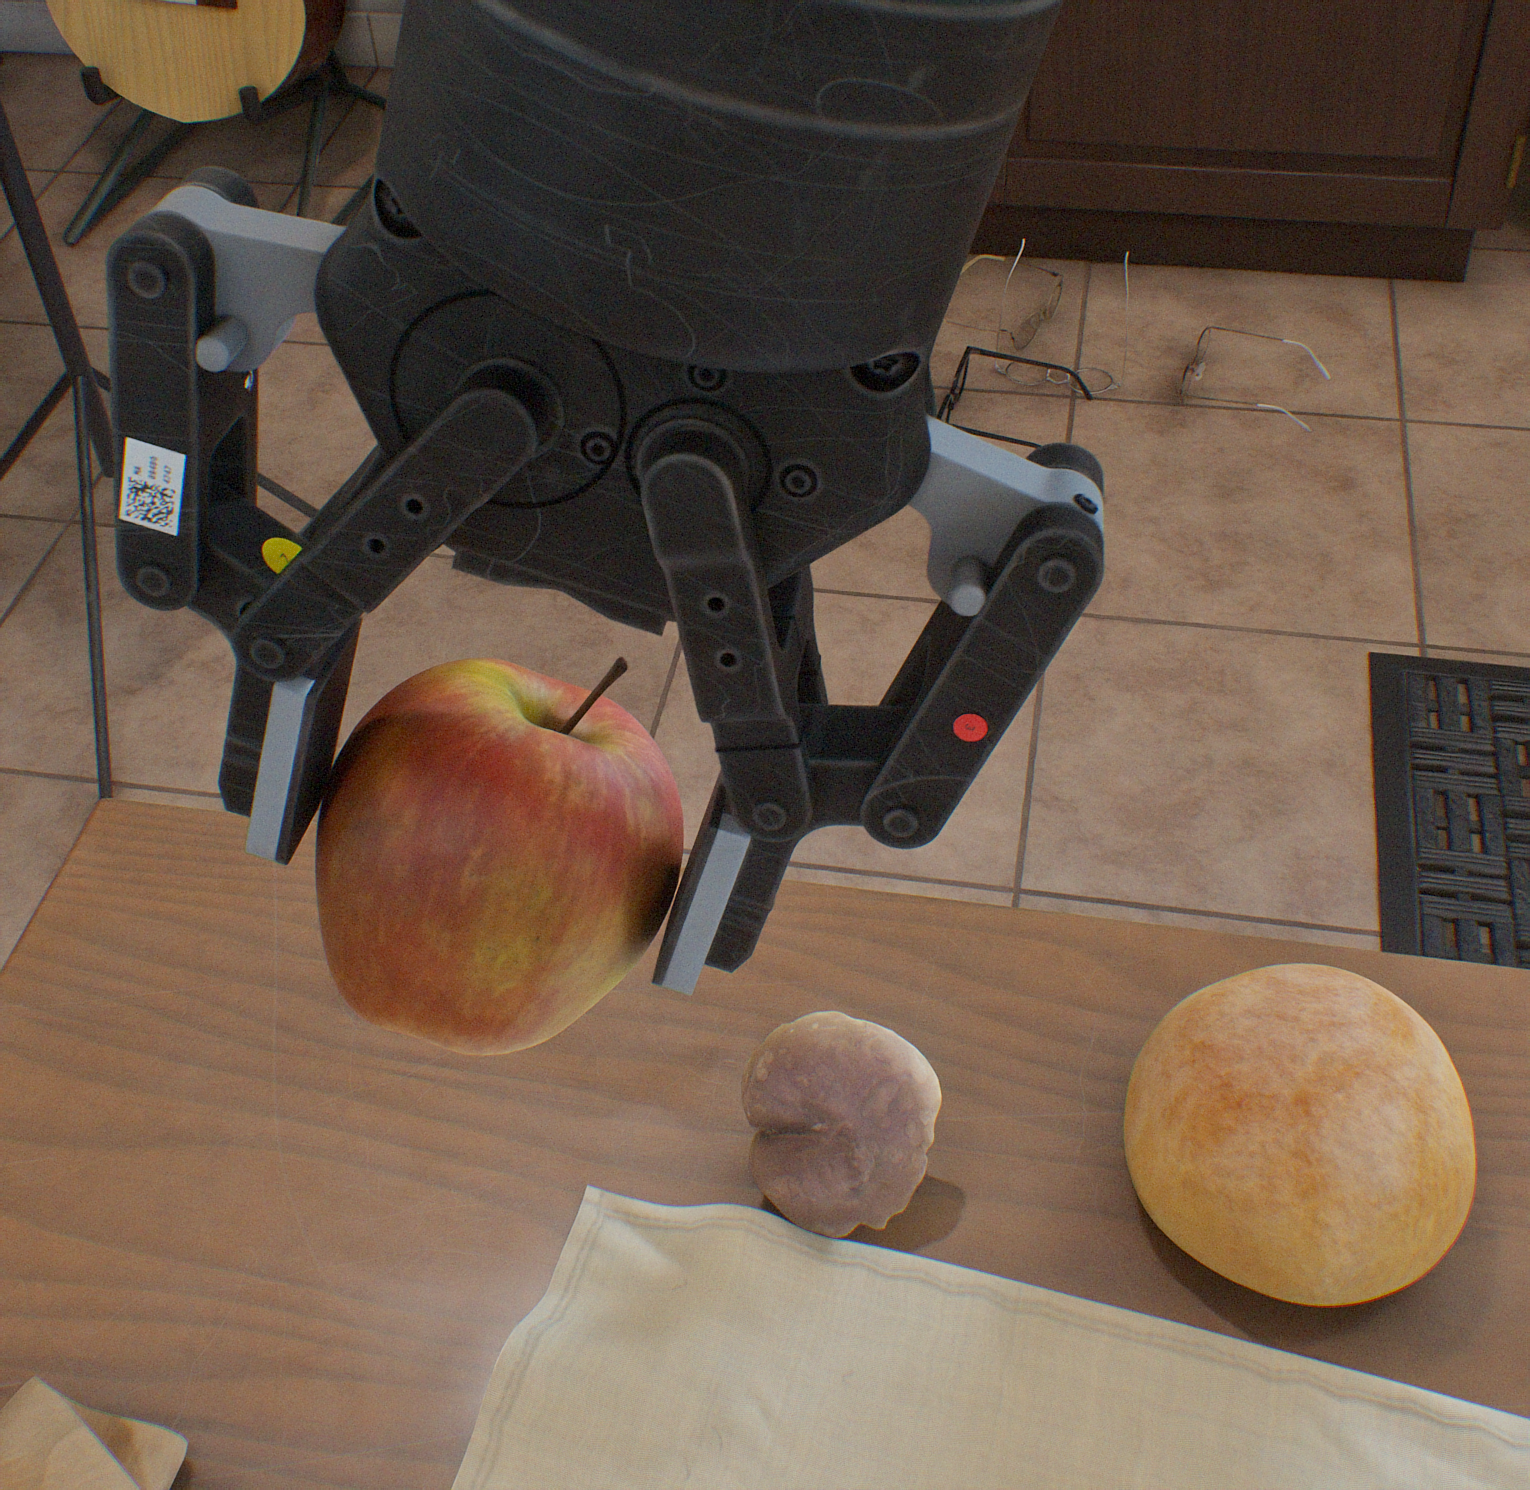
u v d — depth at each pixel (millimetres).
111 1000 596
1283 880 1599
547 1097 560
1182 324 2183
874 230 216
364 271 249
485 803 296
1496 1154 528
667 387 251
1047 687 1779
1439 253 2189
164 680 1859
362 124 2645
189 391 262
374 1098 564
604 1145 548
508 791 296
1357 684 1757
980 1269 513
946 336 2195
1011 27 210
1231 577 1872
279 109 2342
